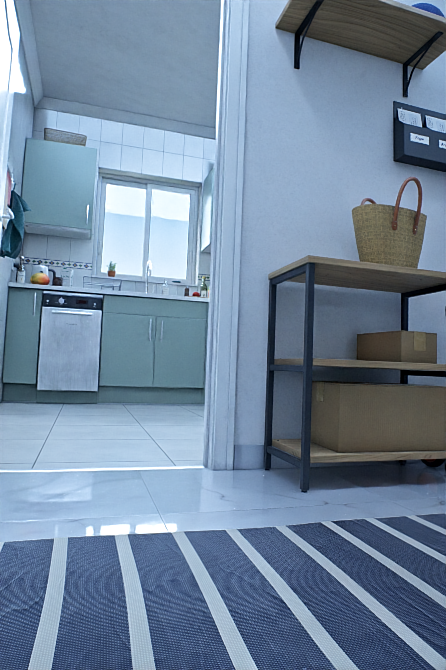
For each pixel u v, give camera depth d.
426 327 1.739
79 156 3.804
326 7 1.512
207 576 0.703
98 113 4.170
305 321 1.269
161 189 4.464
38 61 3.518
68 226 3.747
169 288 4.305
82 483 1.232
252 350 1.526
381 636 0.554
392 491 1.270
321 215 1.633
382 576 0.722
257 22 1.603
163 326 3.678
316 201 1.630
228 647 0.523
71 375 3.440
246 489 1.240
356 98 1.707
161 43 3.279
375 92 1.734
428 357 1.423
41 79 3.750
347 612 0.609
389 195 1.724
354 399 1.322
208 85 3.767
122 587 0.655
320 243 1.625
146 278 4.133
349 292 1.648
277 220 1.580
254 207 1.558
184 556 0.773
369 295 1.672
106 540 0.830
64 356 3.433
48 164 3.727
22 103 3.409
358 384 1.328
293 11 1.537
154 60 3.471
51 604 0.600
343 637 0.550
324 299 1.616
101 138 4.197
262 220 1.564
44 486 1.185
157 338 3.659
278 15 1.630
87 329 3.493
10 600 0.604
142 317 3.633
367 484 1.341
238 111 1.548
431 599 0.649
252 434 1.509
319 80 1.664
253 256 1.546
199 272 4.399
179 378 3.692
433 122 1.797
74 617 0.571
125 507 1.043
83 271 4.084
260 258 1.553
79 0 2.893
